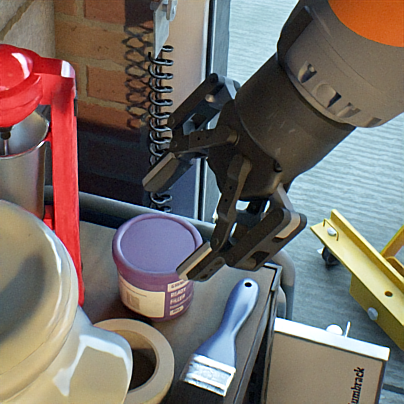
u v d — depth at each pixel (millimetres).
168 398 1099
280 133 721
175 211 1881
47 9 1660
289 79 722
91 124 1792
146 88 1714
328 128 716
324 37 684
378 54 667
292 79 719
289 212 725
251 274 1262
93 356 823
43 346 746
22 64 1032
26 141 1141
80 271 1194
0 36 1506
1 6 1489
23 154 1058
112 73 1719
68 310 774
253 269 752
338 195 2717
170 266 1163
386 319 2300
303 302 2425
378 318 2327
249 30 3320
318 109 715
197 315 1210
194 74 1707
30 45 1621
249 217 764
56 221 1134
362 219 2648
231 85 807
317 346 1325
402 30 653
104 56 1705
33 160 1079
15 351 729
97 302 1222
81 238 1304
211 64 1724
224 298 1231
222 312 1214
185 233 1204
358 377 1336
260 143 728
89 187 1872
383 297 2308
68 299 781
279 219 721
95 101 1762
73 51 1719
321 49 685
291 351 1348
